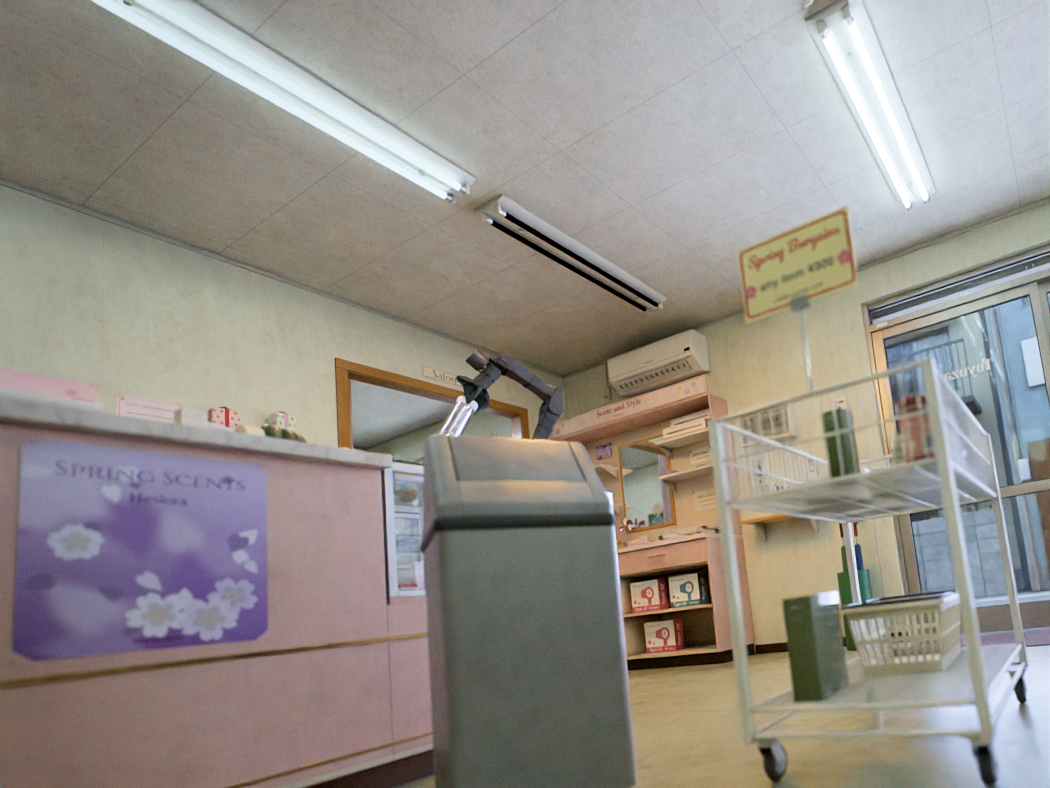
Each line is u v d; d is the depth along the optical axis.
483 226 3.037
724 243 3.439
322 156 2.484
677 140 2.638
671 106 2.455
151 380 2.699
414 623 1.657
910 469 1.138
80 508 1.132
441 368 4.006
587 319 4.112
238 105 2.209
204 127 2.282
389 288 3.464
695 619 4.283
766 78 2.380
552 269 3.480
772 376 4.122
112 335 2.610
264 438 1.382
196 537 1.275
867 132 2.705
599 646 1.273
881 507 1.662
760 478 4.076
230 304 3.012
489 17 2.007
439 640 1.169
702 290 3.923
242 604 1.325
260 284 3.144
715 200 3.062
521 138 2.520
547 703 1.192
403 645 1.621
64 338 2.480
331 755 1.431
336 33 1.996
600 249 3.349
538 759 1.165
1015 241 3.464
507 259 3.332
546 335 4.265
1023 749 1.228
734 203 3.104
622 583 4.100
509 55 2.149
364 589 1.556
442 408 5.378
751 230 3.350
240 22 1.924
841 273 1.161
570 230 3.153
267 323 3.143
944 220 3.487
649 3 2.028
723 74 2.337
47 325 2.443
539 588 1.220
